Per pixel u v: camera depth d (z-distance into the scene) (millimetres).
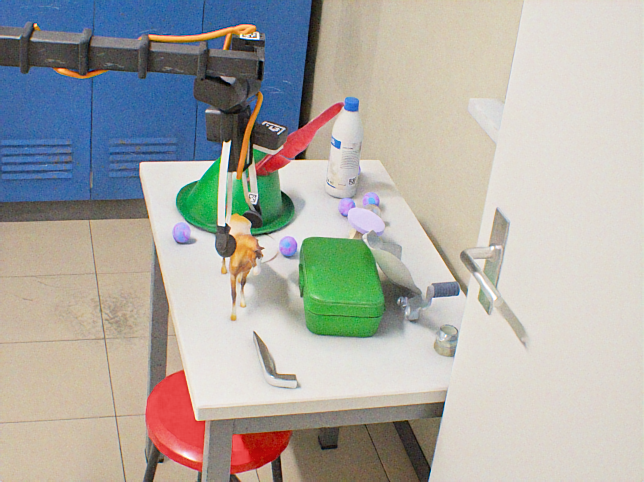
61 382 2808
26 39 1545
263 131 1728
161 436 1992
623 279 1236
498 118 2086
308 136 2070
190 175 2254
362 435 2787
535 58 1412
